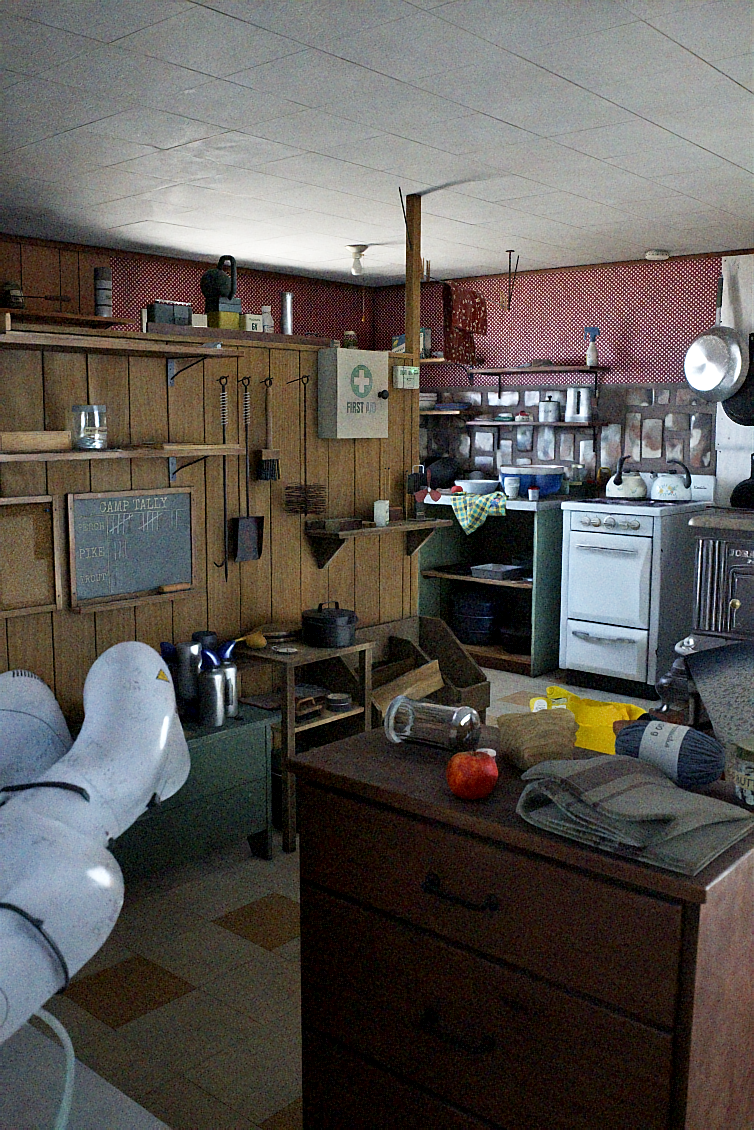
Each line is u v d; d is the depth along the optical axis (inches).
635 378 209.27
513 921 50.14
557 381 221.43
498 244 190.03
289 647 124.97
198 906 107.65
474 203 154.10
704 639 171.69
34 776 38.45
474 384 235.91
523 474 207.58
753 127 111.74
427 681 141.87
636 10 80.05
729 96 101.15
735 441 196.31
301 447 135.24
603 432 214.95
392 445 149.14
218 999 90.03
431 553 225.13
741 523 164.56
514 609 234.76
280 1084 78.22
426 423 245.70
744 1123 51.89
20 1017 28.63
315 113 108.80
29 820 31.93
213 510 124.90
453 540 230.80
